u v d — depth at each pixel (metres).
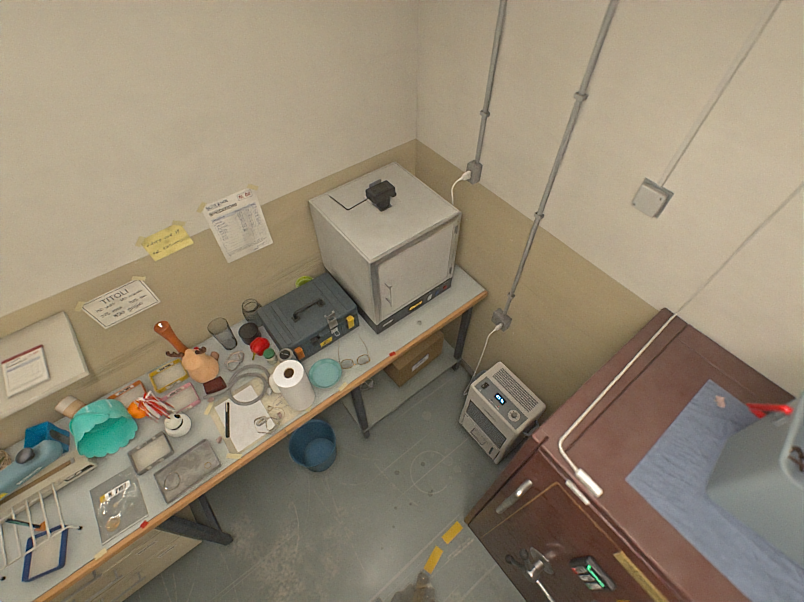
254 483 2.320
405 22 1.479
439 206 1.682
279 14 1.199
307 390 1.581
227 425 1.595
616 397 1.076
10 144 1.009
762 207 0.946
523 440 2.501
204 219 1.471
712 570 0.844
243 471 2.358
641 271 1.292
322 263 2.053
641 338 1.189
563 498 1.042
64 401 1.544
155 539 1.581
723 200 1.002
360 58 1.457
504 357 2.291
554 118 1.263
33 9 0.892
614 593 1.087
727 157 0.950
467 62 1.425
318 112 1.489
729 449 0.957
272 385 1.641
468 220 1.904
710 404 1.066
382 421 2.558
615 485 0.940
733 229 1.017
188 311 1.696
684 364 1.139
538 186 1.456
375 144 1.767
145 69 1.080
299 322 1.730
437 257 1.781
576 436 1.009
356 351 1.830
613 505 0.914
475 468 2.395
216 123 1.283
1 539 1.309
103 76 1.036
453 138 1.692
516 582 1.920
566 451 0.986
